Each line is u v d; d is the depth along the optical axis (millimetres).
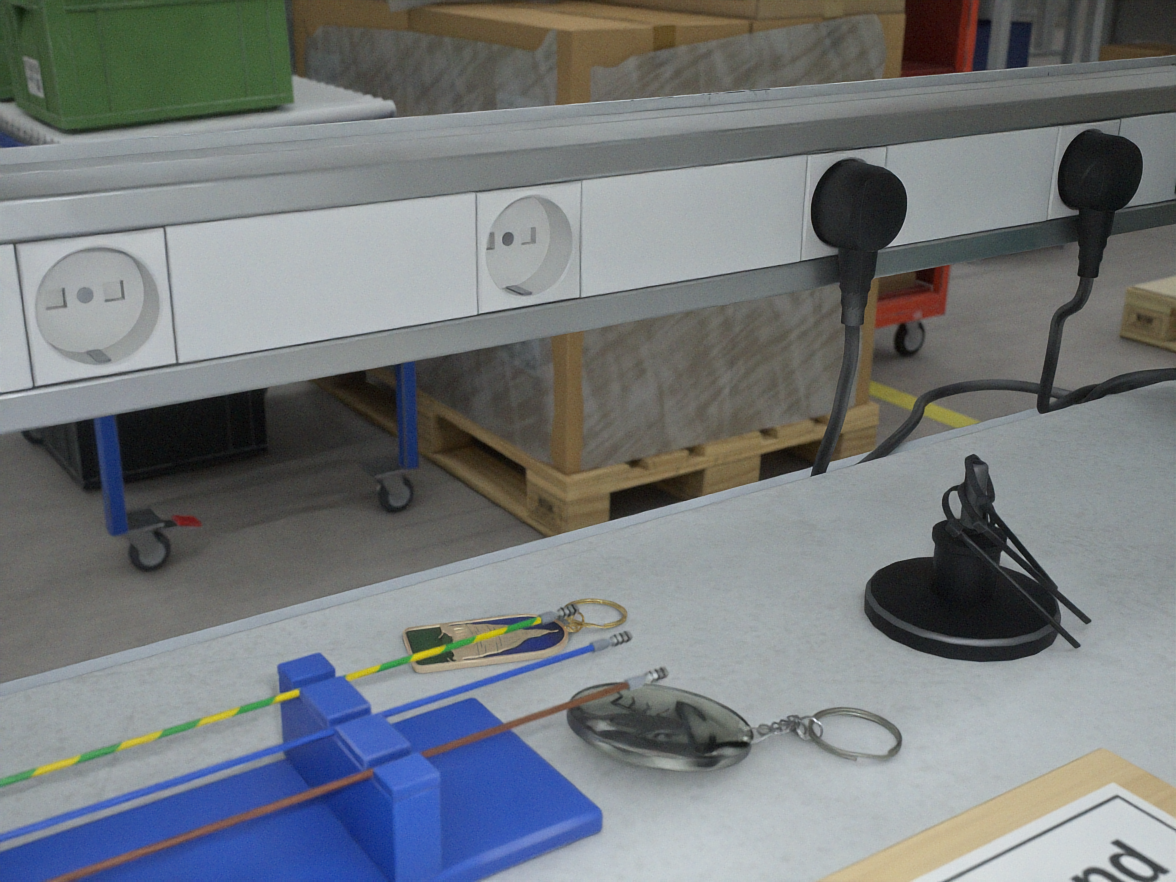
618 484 2705
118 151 510
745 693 487
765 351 2840
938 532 531
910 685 494
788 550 594
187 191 465
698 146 576
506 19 2538
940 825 395
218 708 475
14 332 449
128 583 2544
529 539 2736
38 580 2551
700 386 2775
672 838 412
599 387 2636
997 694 489
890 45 2773
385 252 513
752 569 577
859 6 2704
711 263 600
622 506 2890
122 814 407
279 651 510
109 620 2414
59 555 2647
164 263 468
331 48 3142
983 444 713
